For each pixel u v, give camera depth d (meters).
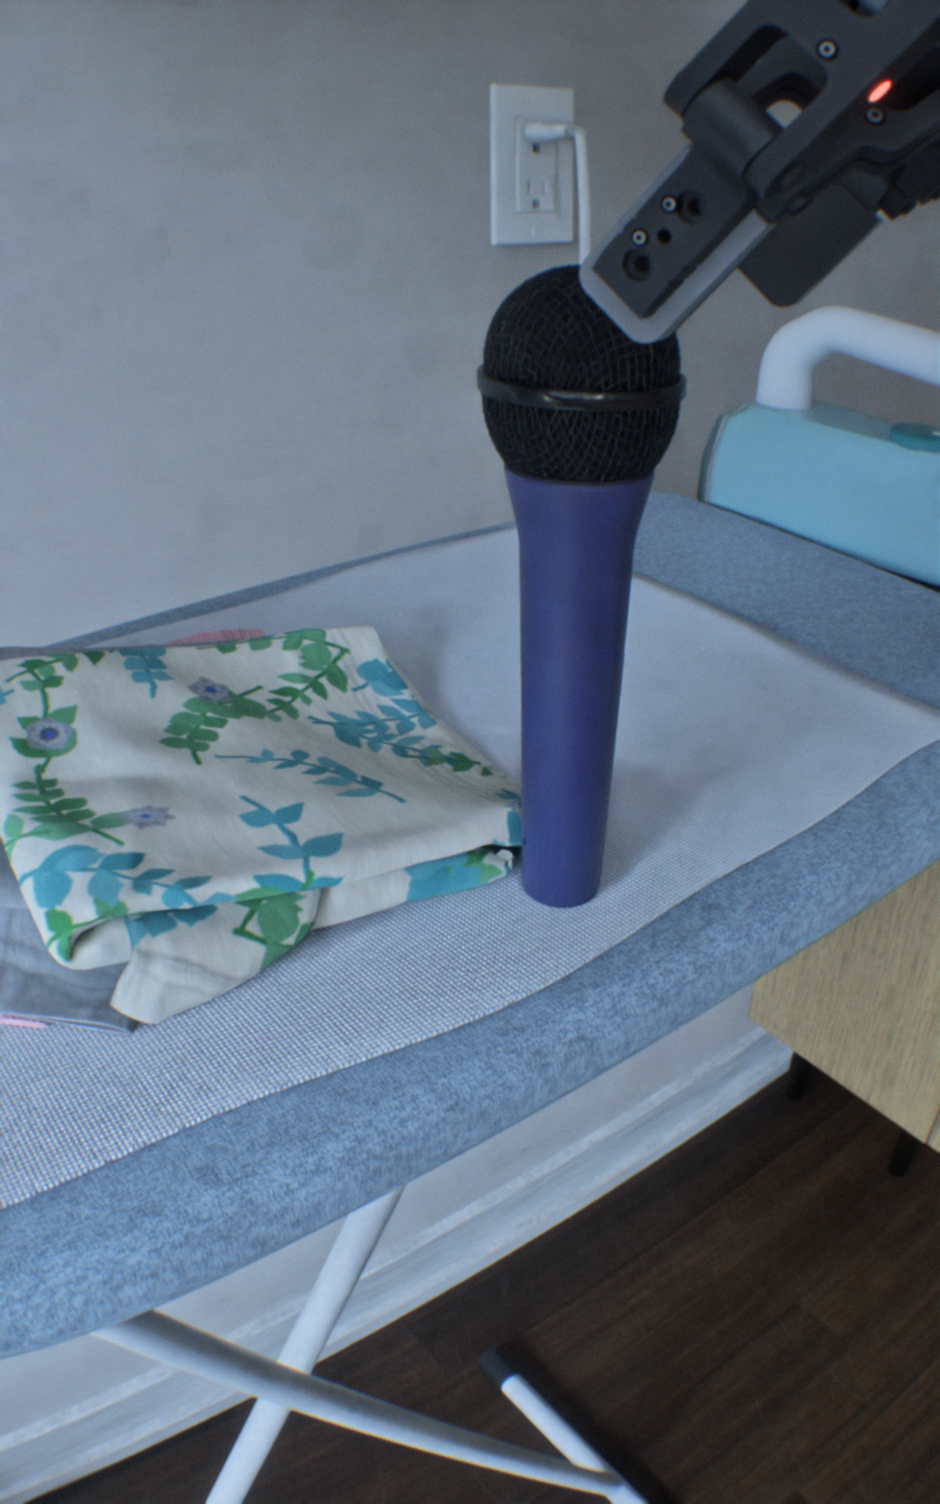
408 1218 1.135
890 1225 1.237
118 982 0.289
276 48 0.579
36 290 0.568
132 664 0.418
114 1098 0.276
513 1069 0.294
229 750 0.382
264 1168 0.261
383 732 0.426
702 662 0.488
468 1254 1.210
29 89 0.511
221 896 0.308
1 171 0.525
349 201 0.654
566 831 0.328
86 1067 0.285
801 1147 1.356
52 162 0.539
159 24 0.533
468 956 0.325
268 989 0.313
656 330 0.213
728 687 0.468
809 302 0.934
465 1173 1.160
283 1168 0.262
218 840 0.327
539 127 0.681
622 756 0.421
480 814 0.350
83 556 0.655
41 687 0.393
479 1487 0.980
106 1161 0.259
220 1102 0.276
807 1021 1.279
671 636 0.511
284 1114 0.275
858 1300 1.149
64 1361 0.924
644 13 0.707
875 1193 1.282
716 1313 1.152
